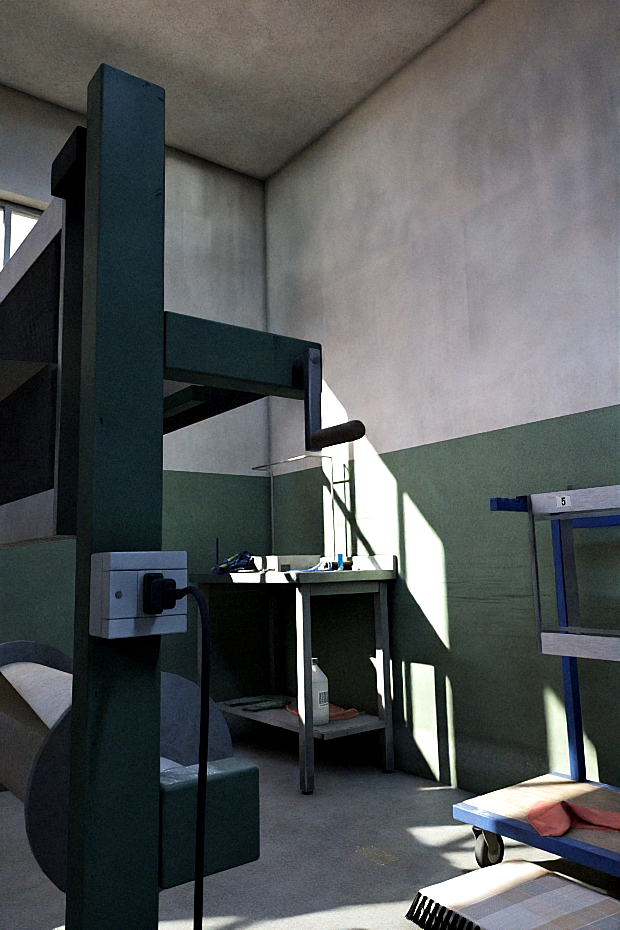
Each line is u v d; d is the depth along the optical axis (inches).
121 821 27.69
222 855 29.82
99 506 28.85
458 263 109.41
